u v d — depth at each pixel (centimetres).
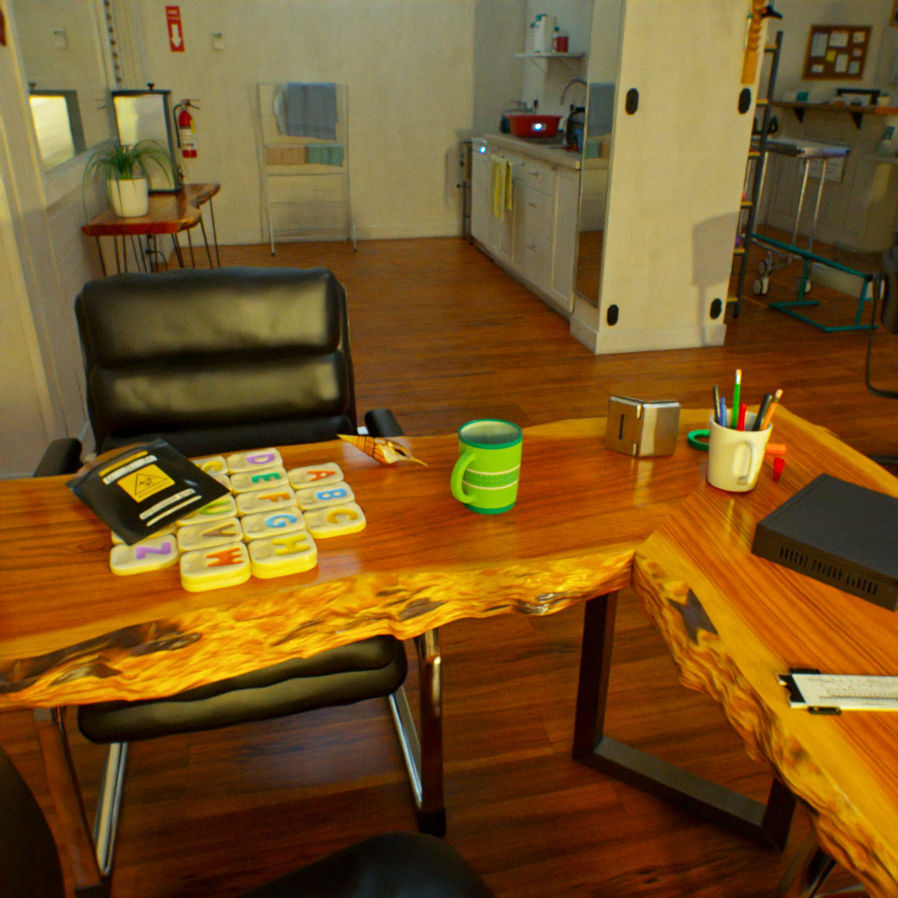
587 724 165.1
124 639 88.1
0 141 233.7
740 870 148.1
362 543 105.4
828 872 94.9
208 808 159.9
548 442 134.1
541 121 543.7
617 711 184.6
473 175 624.7
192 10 591.2
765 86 712.4
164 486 110.7
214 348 156.1
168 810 159.4
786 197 730.9
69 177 309.3
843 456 129.8
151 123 390.3
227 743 175.3
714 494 118.0
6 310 244.9
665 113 372.8
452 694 189.3
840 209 664.4
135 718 126.3
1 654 85.2
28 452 264.1
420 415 340.9
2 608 92.4
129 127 388.9
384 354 413.0
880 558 94.6
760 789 164.8
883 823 66.6
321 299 159.5
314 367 162.2
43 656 85.0
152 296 151.4
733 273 580.8
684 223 397.2
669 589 97.4
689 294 413.9
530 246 492.4
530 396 361.3
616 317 404.9
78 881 137.0
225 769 168.8
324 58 623.8
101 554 102.7
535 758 171.9
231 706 129.7
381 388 369.3
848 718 77.4
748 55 367.2
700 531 108.5
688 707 185.9
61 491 117.8
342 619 94.4
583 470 124.8
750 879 146.5
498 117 671.4
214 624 91.2
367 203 675.7
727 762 171.2
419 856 98.9
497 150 549.5
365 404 351.7
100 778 166.5
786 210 731.0
